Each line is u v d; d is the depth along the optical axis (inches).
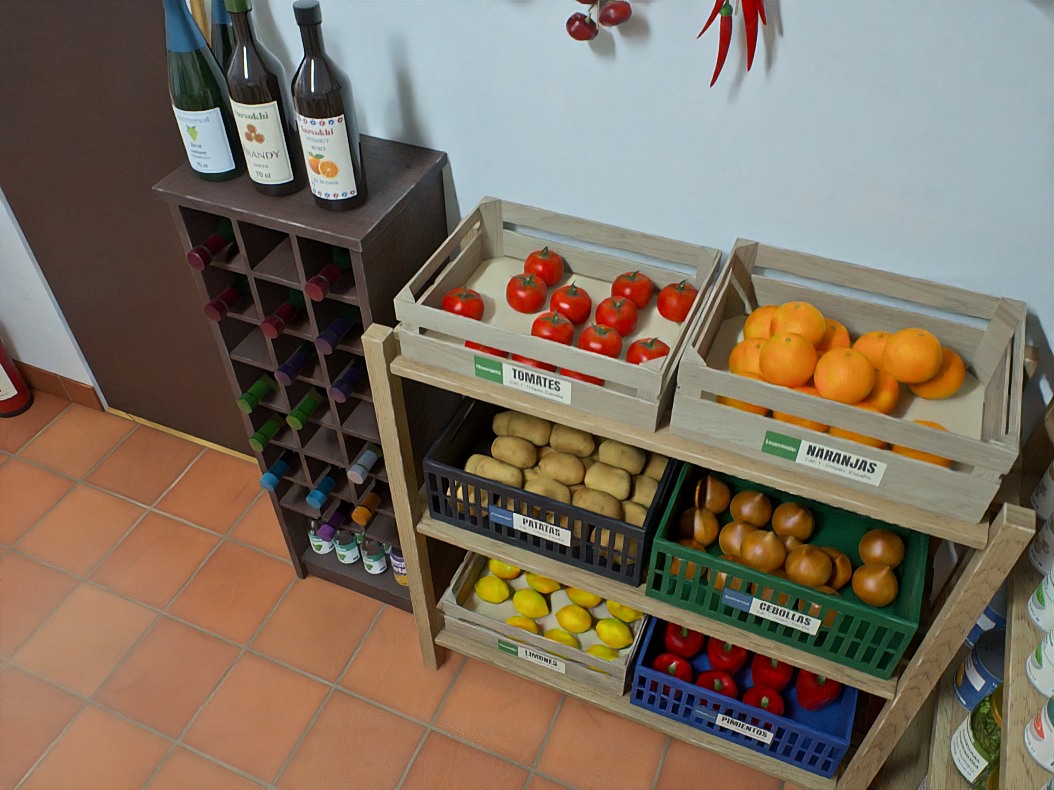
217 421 93.16
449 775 70.89
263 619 81.28
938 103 43.28
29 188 79.00
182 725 74.06
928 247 48.39
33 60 67.74
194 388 90.56
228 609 82.07
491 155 56.00
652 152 51.31
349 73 56.21
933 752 53.74
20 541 87.85
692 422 46.06
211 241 55.54
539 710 74.76
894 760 66.74
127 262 80.51
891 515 43.72
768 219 51.17
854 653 55.25
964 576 45.20
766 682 67.96
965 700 55.30
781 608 53.46
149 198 73.16
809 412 42.40
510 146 54.98
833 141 46.61
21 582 84.39
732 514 61.74
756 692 66.45
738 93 46.95
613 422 48.29
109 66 64.90
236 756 72.14
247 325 65.03
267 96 48.78
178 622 81.12
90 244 80.97
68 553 86.76
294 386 65.26
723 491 61.82
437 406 68.59
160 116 66.23
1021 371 42.90
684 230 53.95
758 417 43.96
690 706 66.33
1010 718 42.16
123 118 68.00
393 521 74.52
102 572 85.13
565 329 50.91
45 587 83.96
